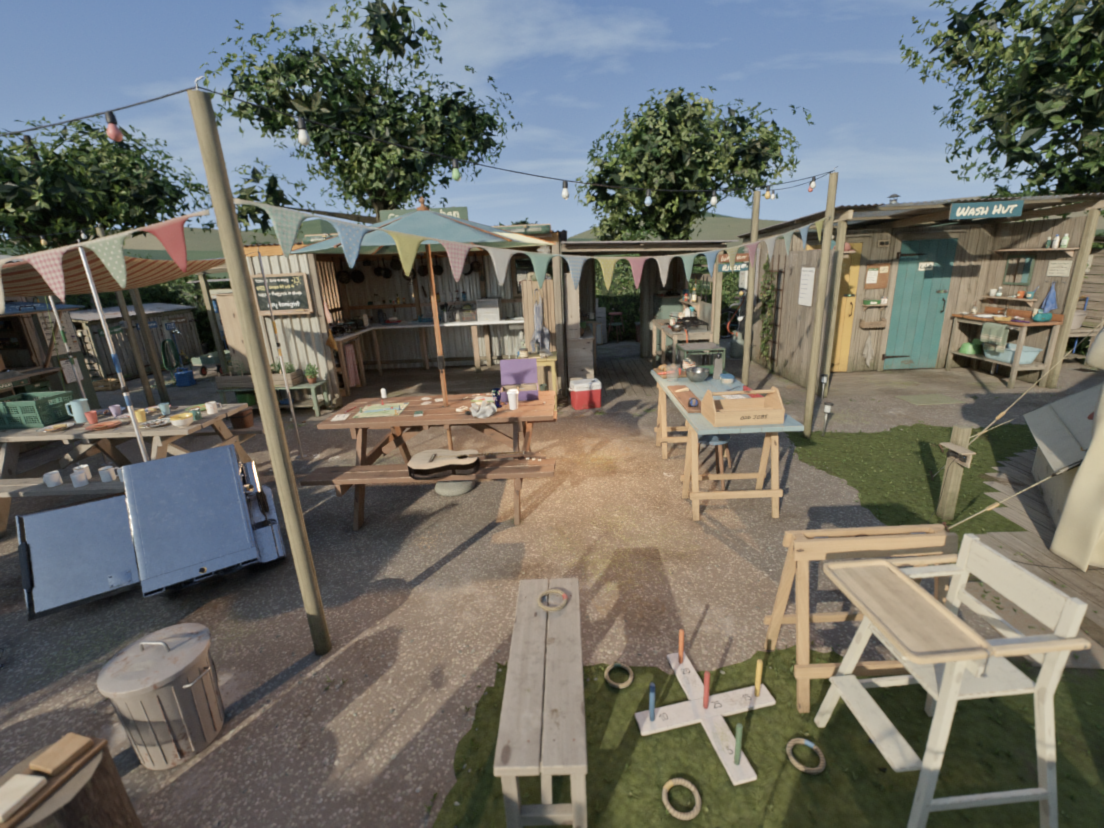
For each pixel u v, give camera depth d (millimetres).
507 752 1433
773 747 1853
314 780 1809
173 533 2627
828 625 2441
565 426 5559
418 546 3297
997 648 1308
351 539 3421
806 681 1977
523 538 3336
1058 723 1895
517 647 1823
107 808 1448
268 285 6224
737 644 2349
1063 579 2689
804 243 4122
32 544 2686
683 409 3529
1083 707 1955
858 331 7250
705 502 3709
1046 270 6144
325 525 3626
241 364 6428
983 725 1900
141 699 1762
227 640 2524
